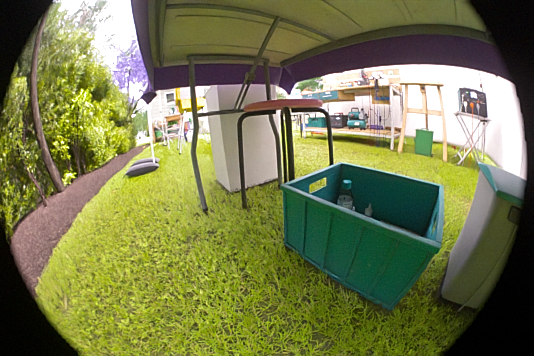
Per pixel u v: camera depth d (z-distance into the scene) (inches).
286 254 17.79
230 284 13.88
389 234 7.91
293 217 17.07
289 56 28.78
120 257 15.53
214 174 51.33
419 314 4.57
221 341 7.30
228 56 25.00
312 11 12.55
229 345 7.13
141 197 36.72
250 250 18.77
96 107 92.94
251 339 7.77
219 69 27.98
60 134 44.48
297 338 7.46
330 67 24.43
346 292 10.44
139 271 14.07
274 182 38.64
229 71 29.05
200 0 9.32
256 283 14.17
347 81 89.90
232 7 10.94
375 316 7.30
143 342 4.99
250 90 33.82
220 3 10.53
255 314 10.19
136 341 4.62
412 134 68.72
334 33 17.47
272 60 31.02
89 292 6.87
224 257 17.40
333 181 22.36
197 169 26.49
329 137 24.99
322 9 11.84
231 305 11.48
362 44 17.67
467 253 3.49
